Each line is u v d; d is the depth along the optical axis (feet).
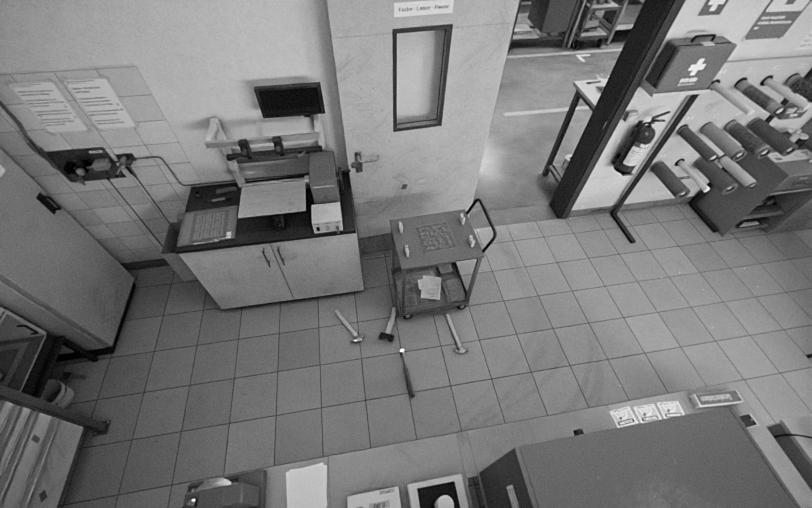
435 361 8.740
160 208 8.690
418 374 8.544
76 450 6.947
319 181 7.207
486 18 6.191
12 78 6.064
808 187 10.004
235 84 6.736
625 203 11.599
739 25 7.475
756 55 8.104
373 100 6.869
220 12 5.825
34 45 5.760
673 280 10.257
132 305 9.537
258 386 8.325
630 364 8.763
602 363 8.769
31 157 7.181
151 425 7.799
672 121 9.120
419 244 7.709
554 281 10.180
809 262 10.712
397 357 8.787
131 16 5.674
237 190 8.290
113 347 8.754
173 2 5.623
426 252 7.574
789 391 8.427
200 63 6.361
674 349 9.011
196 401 8.108
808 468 4.932
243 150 6.646
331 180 7.231
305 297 9.396
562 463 3.311
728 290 10.081
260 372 8.520
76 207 8.274
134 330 9.113
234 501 3.972
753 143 8.894
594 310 9.641
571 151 13.747
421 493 4.583
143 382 8.343
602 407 5.378
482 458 4.953
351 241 7.941
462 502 4.541
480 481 4.791
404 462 4.911
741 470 3.298
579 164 10.166
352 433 7.760
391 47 6.195
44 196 7.039
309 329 9.196
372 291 9.899
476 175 9.070
